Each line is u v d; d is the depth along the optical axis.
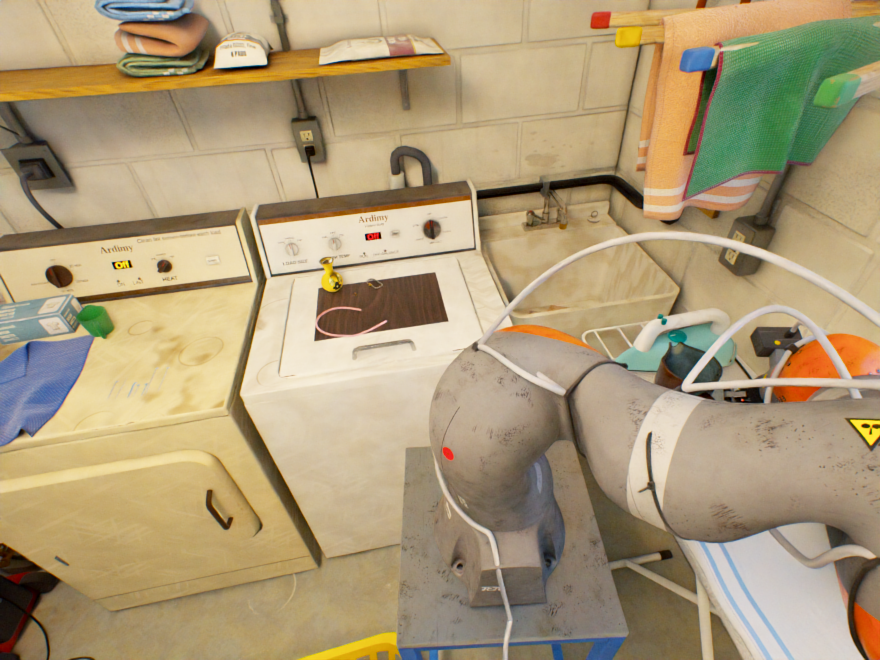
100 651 1.485
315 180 1.497
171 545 1.313
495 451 0.525
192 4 1.061
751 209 1.075
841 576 0.371
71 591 1.628
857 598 0.342
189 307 1.320
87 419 1.019
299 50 1.246
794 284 0.992
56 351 1.199
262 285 1.448
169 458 1.084
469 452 0.533
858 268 0.853
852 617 0.355
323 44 1.263
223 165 1.421
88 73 1.122
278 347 1.169
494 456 0.528
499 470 0.542
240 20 1.201
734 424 0.387
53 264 1.304
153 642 1.494
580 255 0.465
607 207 1.719
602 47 1.389
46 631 1.539
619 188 1.569
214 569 1.485
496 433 0.518
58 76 1.107
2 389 1.103
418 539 0.839
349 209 1.377
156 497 1.159
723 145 0.627
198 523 1.266
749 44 0.551
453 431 0.538
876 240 0.816
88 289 1.342
